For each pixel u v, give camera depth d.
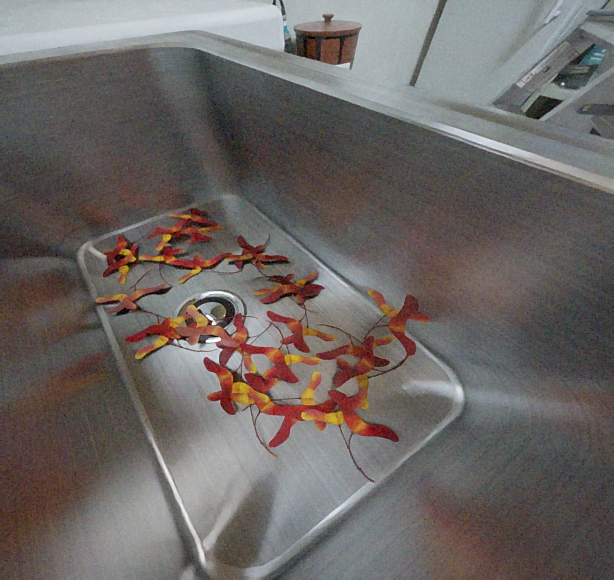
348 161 0.160
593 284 0.098
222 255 0.321
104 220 0.334
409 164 0.127
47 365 0.178
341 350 0.238
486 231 0.118
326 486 0.182
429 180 0.124
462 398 0.213
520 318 0.135
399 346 0.244
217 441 0.201
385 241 0.184
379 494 0.171
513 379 0.168
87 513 0.133
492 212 0.110
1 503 0.110
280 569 0.156
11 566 0.099
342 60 0.812
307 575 0.142
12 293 0.200
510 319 0.141
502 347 0.160
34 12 0.321
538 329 0.131
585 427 0.126
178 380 0.230
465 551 0.109
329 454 0.193
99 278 0.306
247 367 0.235
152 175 0.318
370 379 0.226
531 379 0.156
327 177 0.189
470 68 1.075
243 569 0.158
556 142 0.093
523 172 0.092
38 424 0.145
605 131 0.686
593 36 0.595
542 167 0.087
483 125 0.103
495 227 0.114
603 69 0.696
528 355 0.148
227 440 0.201
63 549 0.115
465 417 0.198
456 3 0.976
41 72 0.202
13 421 0.136
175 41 0.221
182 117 0.280
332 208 0.212
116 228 0.353
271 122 0.200
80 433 0.161
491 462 0.145
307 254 0.321
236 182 0.367
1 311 0.180
